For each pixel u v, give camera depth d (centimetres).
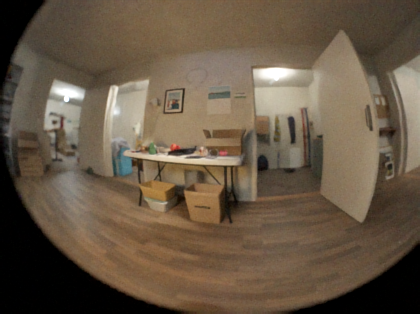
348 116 108.9
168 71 200.8
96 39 115.8
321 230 68.6
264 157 339.2
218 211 101.0
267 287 18.8
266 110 377.0
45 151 95.8
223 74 188.8
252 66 189.0
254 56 189.4
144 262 29.7
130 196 129.4
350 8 83.0
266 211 122.2
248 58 189.7
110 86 206.6
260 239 72.0
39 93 80.3
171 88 194.1
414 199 38.9
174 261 39.4
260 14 126.9
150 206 110.0
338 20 111.5
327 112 149.3
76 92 286.4
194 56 200.5
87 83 209.1
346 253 30.1
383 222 41.6
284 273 29.4
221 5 111.9
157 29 139.2
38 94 78.0
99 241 29.8
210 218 100.2
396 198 62.6
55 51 83.1
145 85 333.4
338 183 112.4
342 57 103.3
